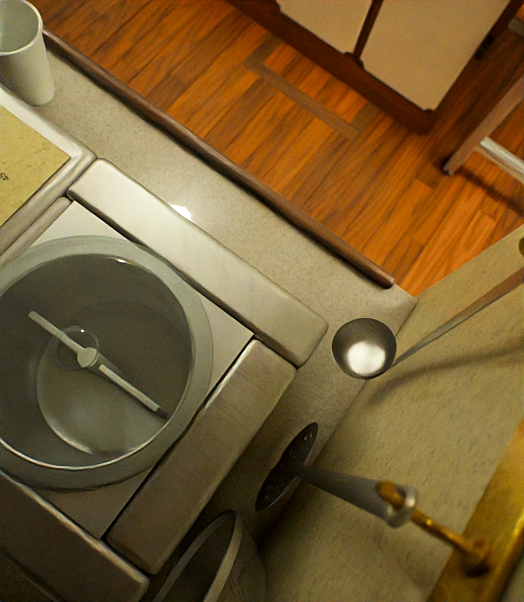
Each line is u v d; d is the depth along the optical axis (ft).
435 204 5.781
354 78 5.892
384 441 1.354
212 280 1.328
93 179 1.362
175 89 5.758
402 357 1.504
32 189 1.326
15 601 1.682
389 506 0.711
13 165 1.337
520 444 0.718
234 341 1.293
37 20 1.900
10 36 2.015
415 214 5.713
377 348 1.753
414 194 5.781
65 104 2.192
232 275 1.338
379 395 1.720
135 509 1.159
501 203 5.895
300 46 6.009
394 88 5.630
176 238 1.346
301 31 5.812
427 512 0.889
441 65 5.031
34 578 1.100
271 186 5.581
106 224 1.334
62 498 1.148
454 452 0.946
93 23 5.860
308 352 1.313
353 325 1.753
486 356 1.109
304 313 1.335
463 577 0.638
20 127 1.368
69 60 2.232
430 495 0.920
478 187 5.915
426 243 5.635
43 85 2.073
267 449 1.912
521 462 0.687
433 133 6.038
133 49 5.831
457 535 0.645
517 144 6.149
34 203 1.325
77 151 1.377
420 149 5.954
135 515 1.156
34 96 2.101
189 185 2.163
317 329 1.328
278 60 6.041
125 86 2.178
